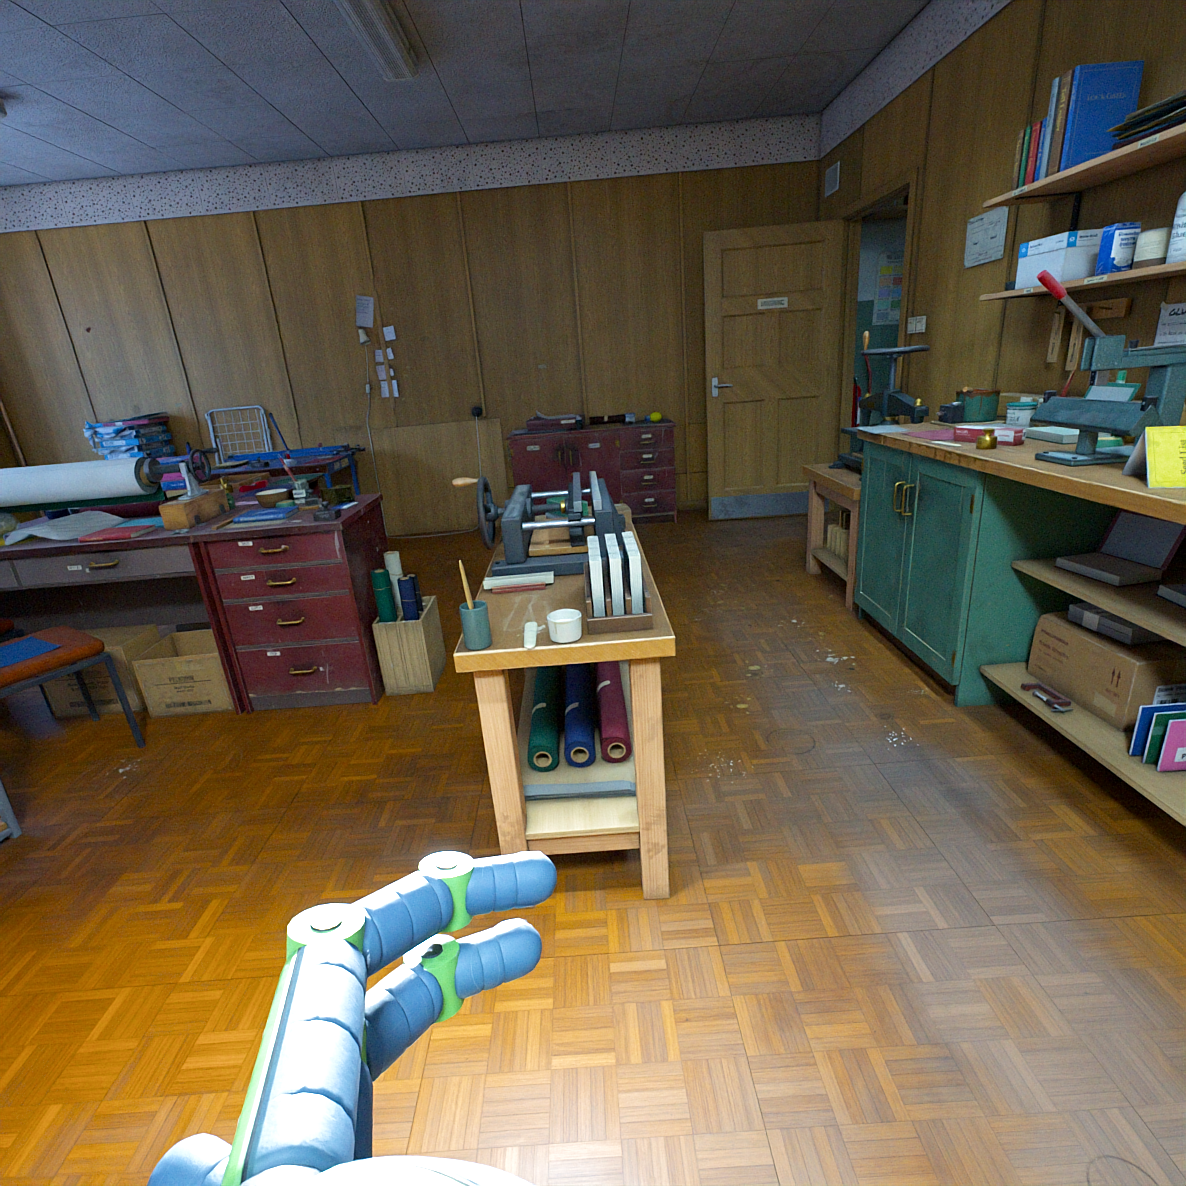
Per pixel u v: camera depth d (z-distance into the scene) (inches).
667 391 206.22
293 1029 4.30
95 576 98.11
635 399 206.91
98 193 185.10
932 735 85.28
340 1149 3.61
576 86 150.55
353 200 186.63
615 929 60.27
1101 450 72.01
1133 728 72.01
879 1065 47.12
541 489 198.38
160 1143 46.00
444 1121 45.84
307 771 88.94
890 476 103.74
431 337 199.83
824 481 131.47
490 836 73.74
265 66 128.83
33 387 202.88
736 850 68.61
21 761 97.50
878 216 185.43
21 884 72.20
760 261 176.67
